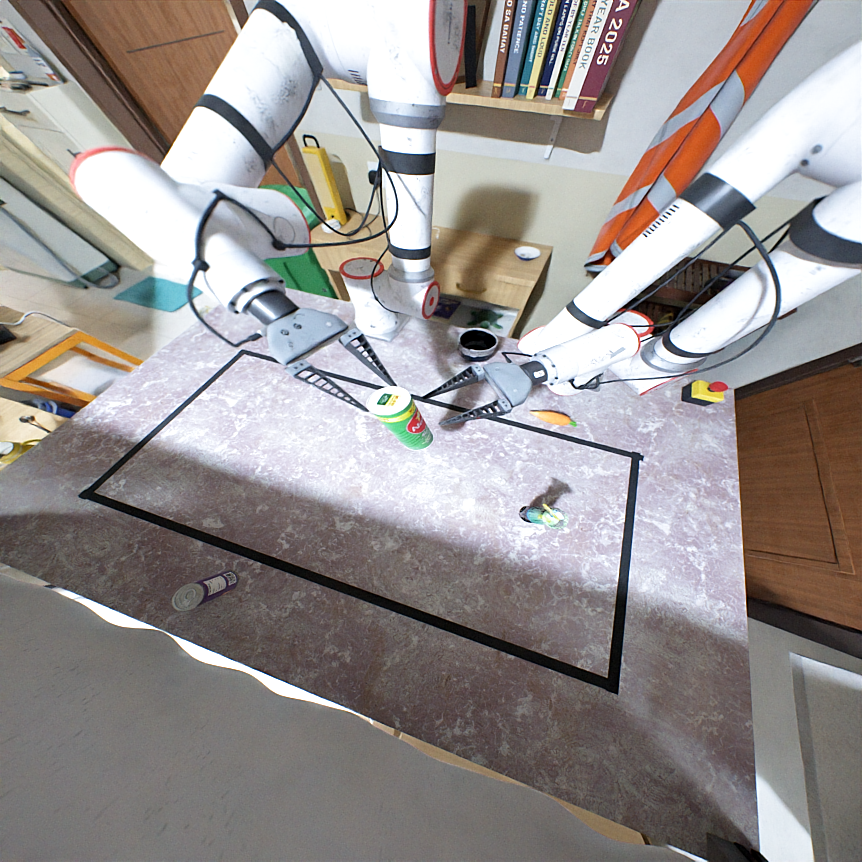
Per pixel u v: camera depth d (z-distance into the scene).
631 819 0.395
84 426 0.678
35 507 0.585
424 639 0.489
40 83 1.002
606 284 0.390
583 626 0.503
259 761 0.342
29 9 0.885
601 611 0.514
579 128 0.777
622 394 0.755
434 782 0.384
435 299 0.702
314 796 0.318
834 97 0.214
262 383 0.751
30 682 0.346
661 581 0.540
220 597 0.514
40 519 0.573
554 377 0.398
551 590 0.529
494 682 0.463
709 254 0.982
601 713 0.447
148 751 0.316
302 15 0.306
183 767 0.314
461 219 1.119
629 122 0.740
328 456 0.652
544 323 1.540
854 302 0.778
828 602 0.575
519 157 0.877
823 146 0.230
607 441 0.685
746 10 0.553
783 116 0.237
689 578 0.543
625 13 0.498
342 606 0.511
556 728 0.438
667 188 0.724
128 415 0.695
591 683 0.465
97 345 1.101
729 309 0.365
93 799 0.265
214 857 0.253
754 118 0.675
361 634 0.491
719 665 0.480
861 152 0.217
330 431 0.684
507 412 0.402
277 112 0.323
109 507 0.587
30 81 1.011
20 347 0.974
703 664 0.480
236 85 0.293
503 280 1.029
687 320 0.433
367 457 0.653
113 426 0.680
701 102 0.604
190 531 0.567
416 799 0.355
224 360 0.787
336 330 0.317
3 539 0.554
